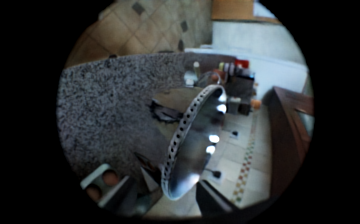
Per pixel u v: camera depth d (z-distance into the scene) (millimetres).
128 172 319
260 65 1221
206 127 320
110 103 227
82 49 641
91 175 197
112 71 210
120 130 206
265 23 1750
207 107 294
